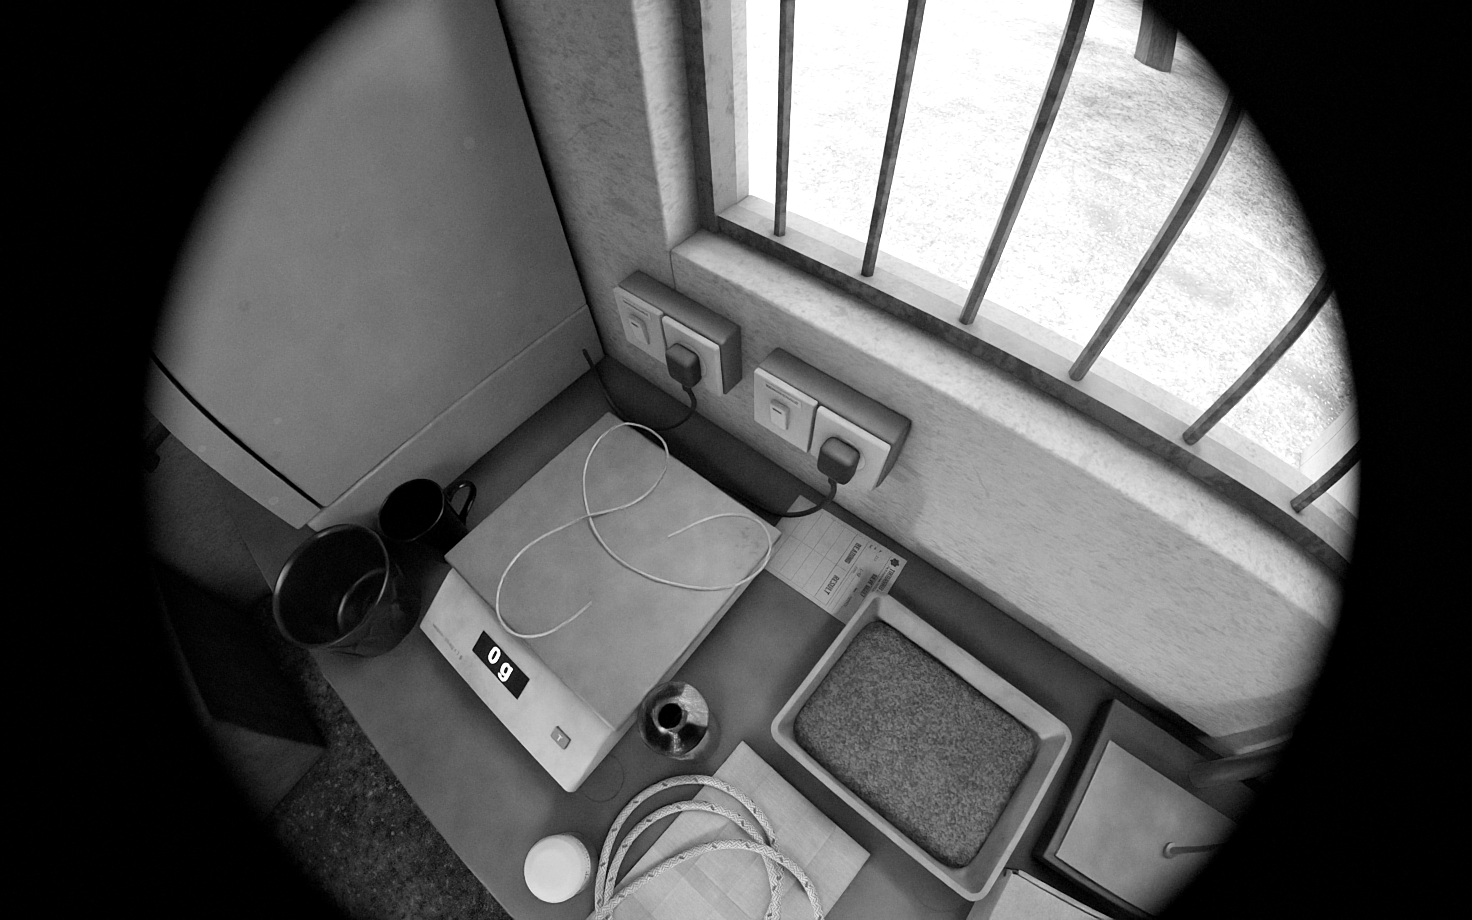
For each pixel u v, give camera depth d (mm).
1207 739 546
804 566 690
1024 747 558
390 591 582
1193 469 417
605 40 426
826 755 562
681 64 457
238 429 464
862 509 710
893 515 670
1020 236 2475
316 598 612
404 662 627
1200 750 550
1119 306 381
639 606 576
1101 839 484
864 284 522
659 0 399
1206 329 2143
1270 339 2122
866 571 685
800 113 3181
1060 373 455
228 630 1306
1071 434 447
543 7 438
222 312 401
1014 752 556
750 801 537
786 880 503
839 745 566
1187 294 2268
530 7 447
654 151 494
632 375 874
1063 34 284
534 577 596
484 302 635
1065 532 490
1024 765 550
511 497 652
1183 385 1966
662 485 658
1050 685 604
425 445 675
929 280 556
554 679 552
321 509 598
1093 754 534
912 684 594
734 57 501
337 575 640
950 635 640
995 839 504
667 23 419
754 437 768
